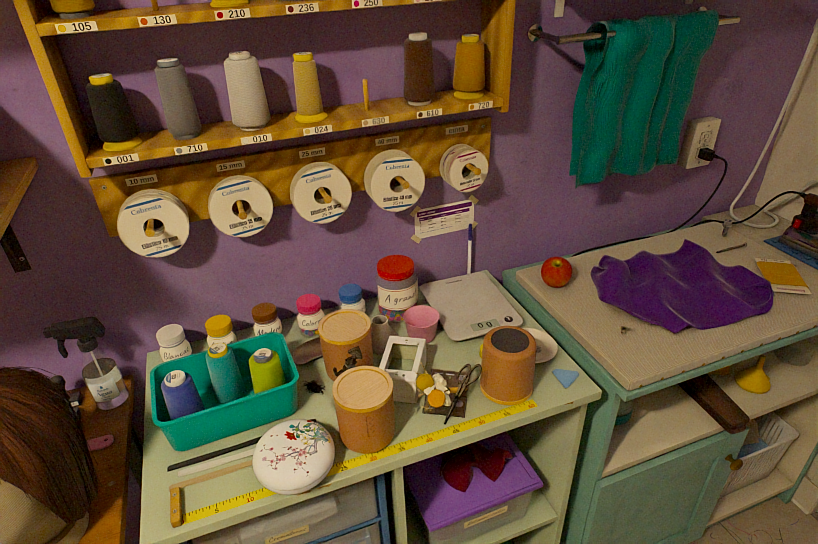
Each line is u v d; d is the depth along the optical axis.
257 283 1.162
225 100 0.958
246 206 1.050
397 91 1.062
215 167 0.992
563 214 1.378
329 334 1.003
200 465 0.898
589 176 1.189
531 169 1.272
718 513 1.594
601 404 1.103
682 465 1.272
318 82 0.938
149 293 1.086
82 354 1.100
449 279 1.307
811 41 1.277
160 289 1.090
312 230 1.146
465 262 1.341
